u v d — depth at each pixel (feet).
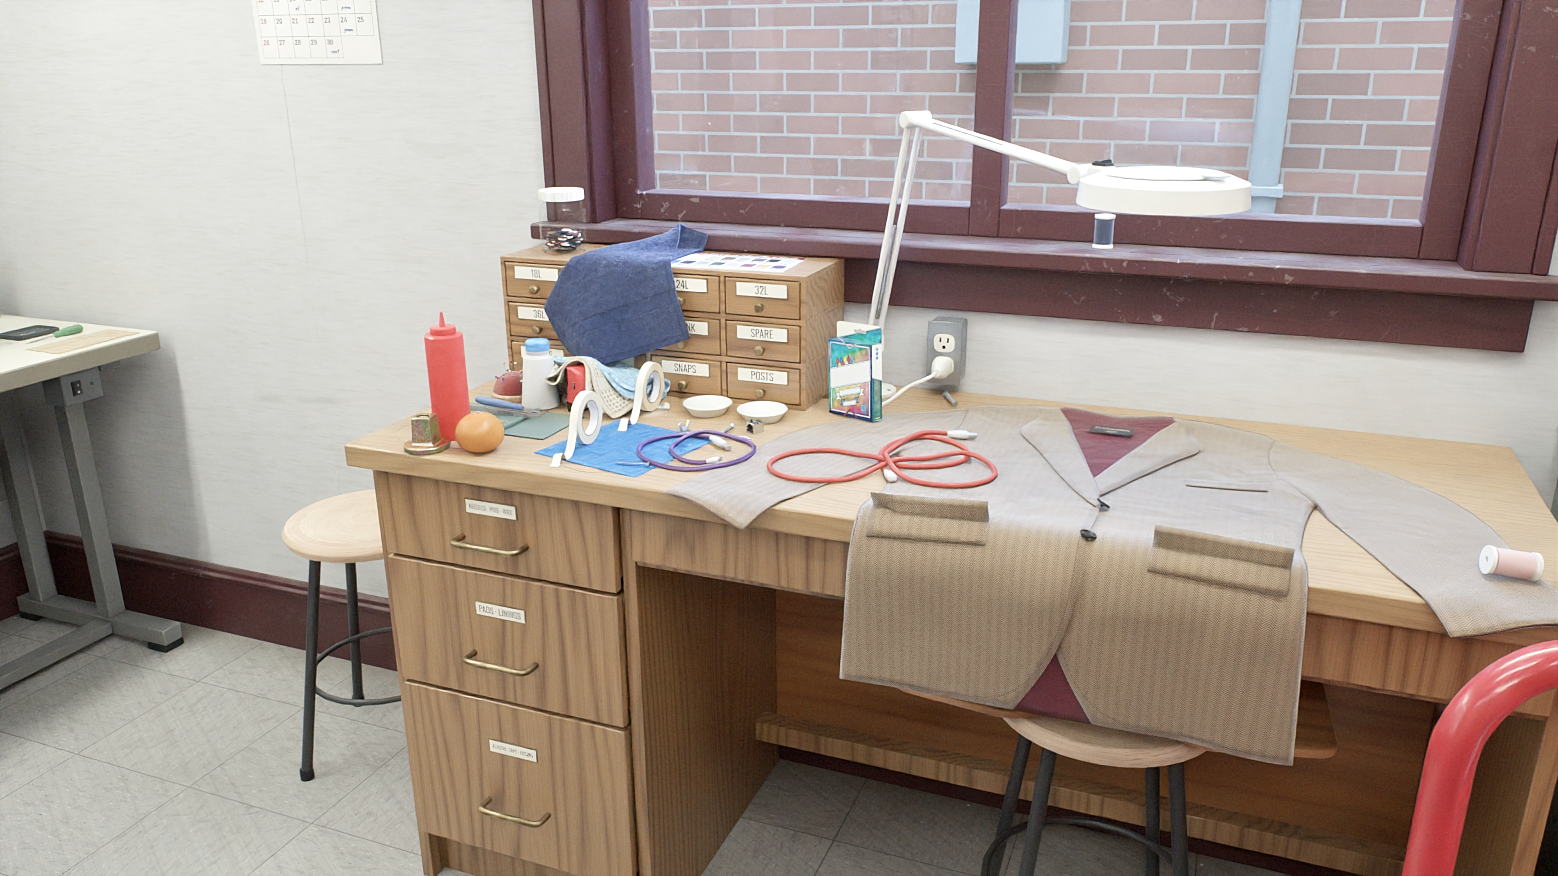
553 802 5.901
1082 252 5.843
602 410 5.953
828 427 5.768
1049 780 5.028
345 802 7.170
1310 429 5.719
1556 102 4.971
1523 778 4.227
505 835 6.107
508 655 5.712
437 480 5.542
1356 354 5.604
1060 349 6.135
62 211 8.615
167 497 9.136
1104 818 6.820
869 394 5.784
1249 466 5.175
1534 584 4.034
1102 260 5.773
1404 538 4.422
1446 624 3.837
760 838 6.818
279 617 8.990
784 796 7.200
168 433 8.910
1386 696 5.932
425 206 7.381
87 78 8.126
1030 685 4.469
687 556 5.131
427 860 6.481
